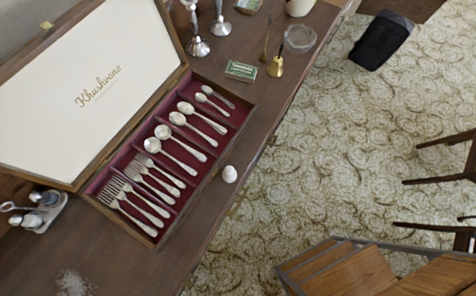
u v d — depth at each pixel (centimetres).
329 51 193.6
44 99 39.4
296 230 141.6
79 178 52.3
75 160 50.3
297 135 164.9
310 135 165.1
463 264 56.1
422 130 168.2
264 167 155.9
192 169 57.4
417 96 178.8
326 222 143.7
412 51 195.2
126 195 55.8
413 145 163.7
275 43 75.9
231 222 142.6
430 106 175.7
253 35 77.0
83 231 54.0
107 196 54.8
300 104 174.3
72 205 56.1
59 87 40.6
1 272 50.6
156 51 55.5
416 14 198.3
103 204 53.4
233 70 69.1
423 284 55.8
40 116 40.1
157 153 59.8
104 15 41.4
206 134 62.0
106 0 40.5
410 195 150.7
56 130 43.7
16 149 39.3
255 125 64.8
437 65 190.2
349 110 173.2
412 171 156.7
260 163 156.8
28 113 38.3
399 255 137.6
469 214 147.0
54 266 51.3
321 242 136.3
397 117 171.7
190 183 54.3
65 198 56.1
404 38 150.6
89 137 50.6
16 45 40.4
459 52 195.7
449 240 141.1
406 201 149.3
